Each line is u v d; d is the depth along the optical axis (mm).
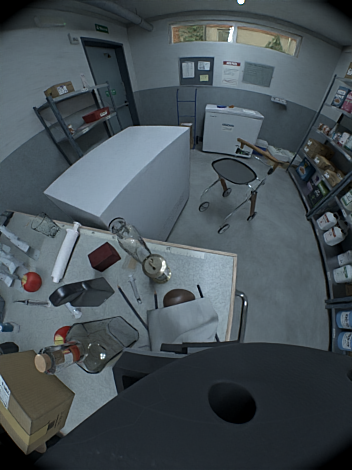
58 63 457
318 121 1278
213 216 1522
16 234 455
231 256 357
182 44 988
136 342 255
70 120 932
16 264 305
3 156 472
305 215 1465
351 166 878
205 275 334
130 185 520
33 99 484
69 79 662
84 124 1101
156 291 319
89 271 351
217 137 1976
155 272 246
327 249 1070
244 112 1496
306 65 707
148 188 662
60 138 916
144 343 254
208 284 321
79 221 747
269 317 932
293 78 987
